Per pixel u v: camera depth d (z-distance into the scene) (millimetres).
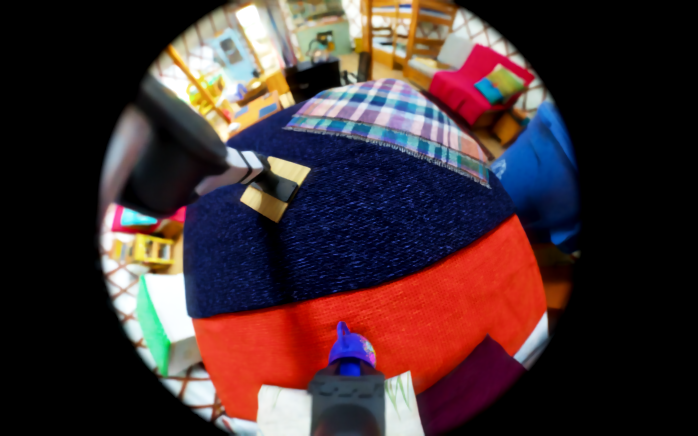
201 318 331
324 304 316
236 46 1657
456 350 223
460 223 318
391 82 560
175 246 1228
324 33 1937
